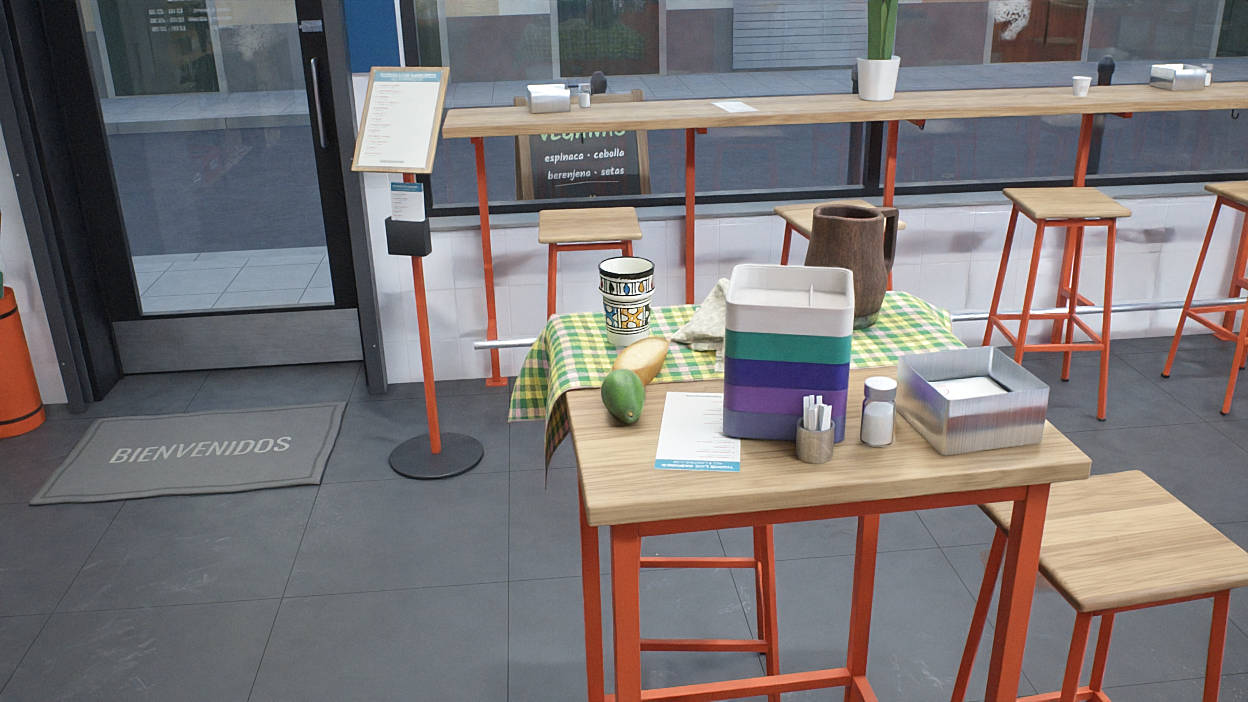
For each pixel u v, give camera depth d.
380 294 3.845
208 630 2.604
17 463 3.442
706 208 3.908
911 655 2.461
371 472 3.342
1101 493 1.704
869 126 3.940
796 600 2.671
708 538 2.947
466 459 3.376
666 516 1.157
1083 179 3.887
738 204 3.952
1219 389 3.767
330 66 3.428
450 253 3.813
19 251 3.650
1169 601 1.518
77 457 3.452
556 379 1.470
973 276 4.059
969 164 7.655
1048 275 4.090
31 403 3.652
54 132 3.610
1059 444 1.245
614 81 11.115
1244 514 2.988
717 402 1.372
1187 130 8.690
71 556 2.922
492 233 3.801
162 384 4.019
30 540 3.002
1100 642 1.883
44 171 3.548
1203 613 2.573
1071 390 3.790
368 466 3.379
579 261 3.874
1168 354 4.073
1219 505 3.037
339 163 3.641
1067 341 3.789
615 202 3.937
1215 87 3.740
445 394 3.880
